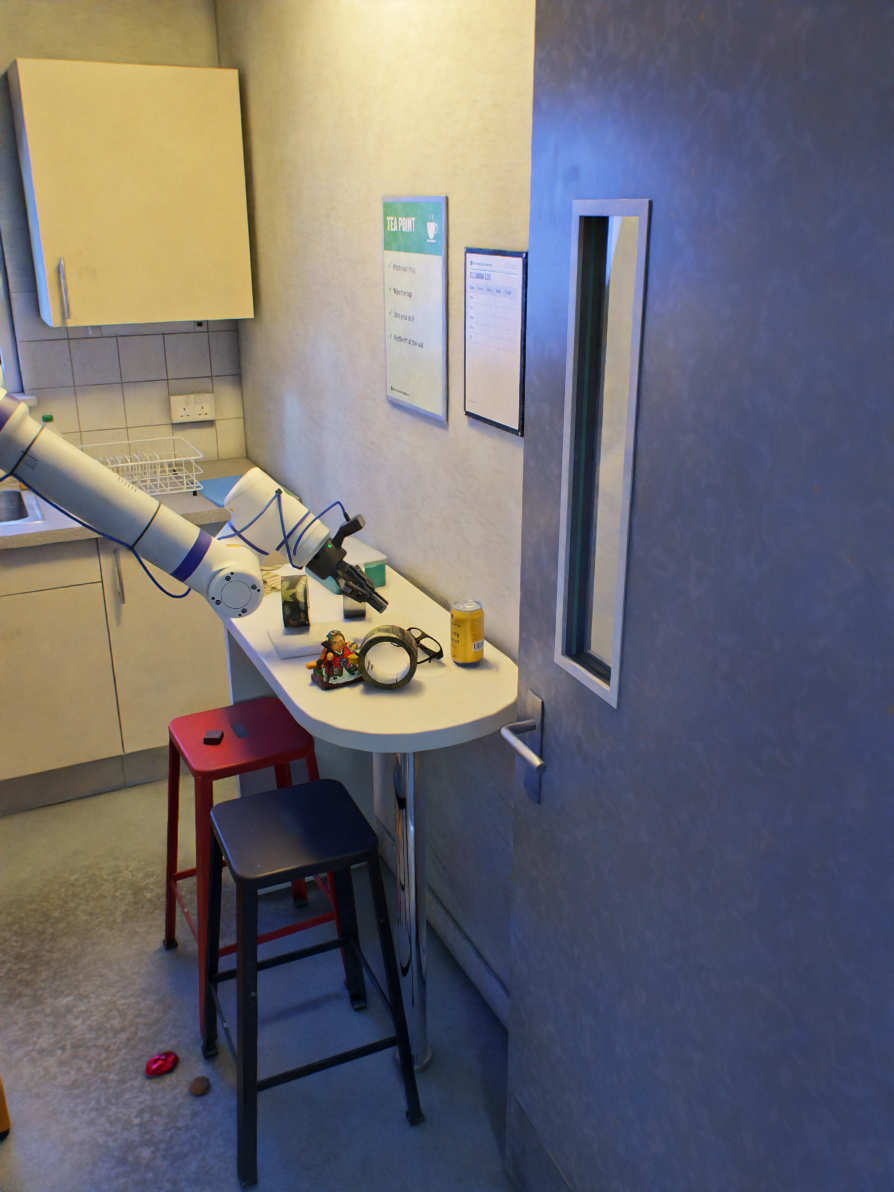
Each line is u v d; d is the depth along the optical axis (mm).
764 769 1091
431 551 2329
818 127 897
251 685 2580
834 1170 1081
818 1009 1067
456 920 2542
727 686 1129
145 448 3510
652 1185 1450
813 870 1043
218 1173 1993
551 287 1349
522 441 1881
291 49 2634
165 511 1783
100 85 2837
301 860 1854
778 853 1090
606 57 1166
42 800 3203
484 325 1926
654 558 1222
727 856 1174
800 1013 1095
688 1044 1309
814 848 1037
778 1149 1166
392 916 2710
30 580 2912
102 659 3077
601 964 1495
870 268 868
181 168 2994
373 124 2252
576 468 1382
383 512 2558
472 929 2458
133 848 2995
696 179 1055
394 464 2446
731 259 1024
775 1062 1148
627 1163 1510
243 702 2586
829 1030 1056
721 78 1000
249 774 2659
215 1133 2079
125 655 3105
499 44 1742
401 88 2102
